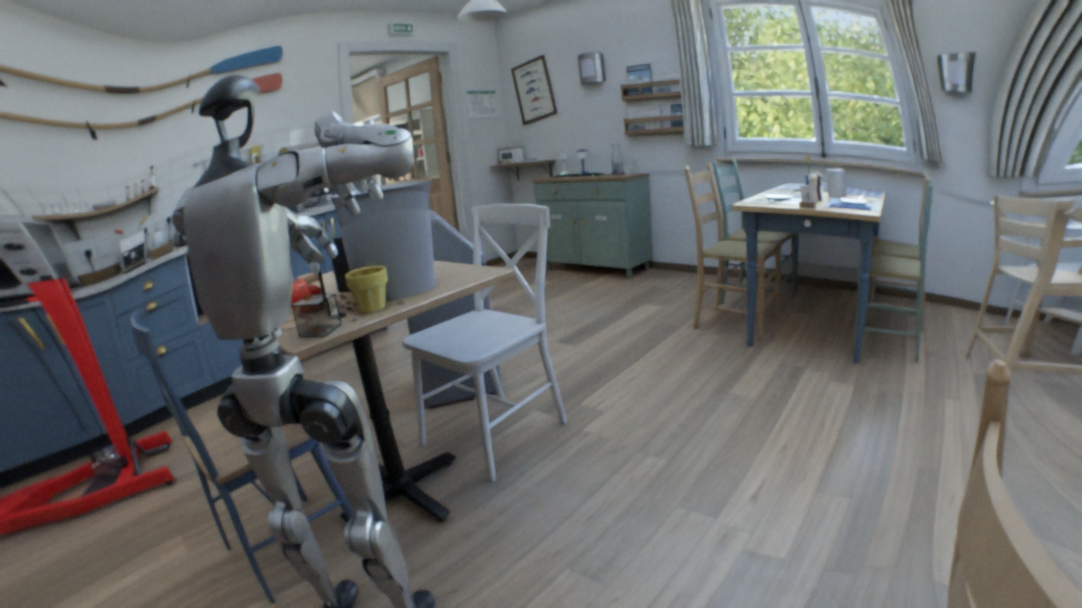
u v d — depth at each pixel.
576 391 2.288
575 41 4.055
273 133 3.045
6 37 1.669
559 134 4.460
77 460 1.608
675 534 1.346
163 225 2.424
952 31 1.970
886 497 1.238
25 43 1.693
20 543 1.197
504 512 1.525
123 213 2.067
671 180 3.911
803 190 2.125
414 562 1.307
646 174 3.967
